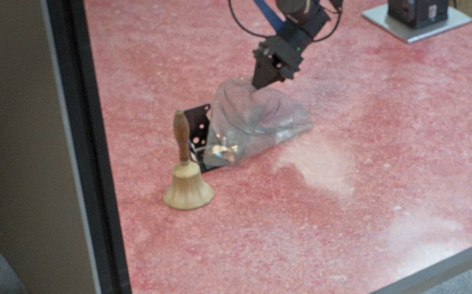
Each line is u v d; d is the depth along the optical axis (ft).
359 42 7.352
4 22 4.065
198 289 5.357
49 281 4.971
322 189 5.998
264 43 6.149
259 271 5.451
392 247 5.568
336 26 6.202
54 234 4.582
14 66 4.167
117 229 4.258
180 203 5.885
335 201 5.904
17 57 4.087
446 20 7.503
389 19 7.545
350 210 5.834
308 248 5.585
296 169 6.163
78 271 4.468
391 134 6.421
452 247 5.551
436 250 5.536
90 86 3.880
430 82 6.891
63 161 4.071
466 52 7.188
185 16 7.757
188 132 5.732
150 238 5.699
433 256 5.498
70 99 3.861
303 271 5.439
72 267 4.527
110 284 4.374
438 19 7.467
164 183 6.098
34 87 4.041
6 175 4.932
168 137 6.481
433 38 7.361
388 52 7.226
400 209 5.826
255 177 6.114
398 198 5.906
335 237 5.651
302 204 5.893
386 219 5.759
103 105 6.805
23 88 4.172
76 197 4.098
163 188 6.060
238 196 5.973
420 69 7.029
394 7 7.511
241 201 5.935
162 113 6.703
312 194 5.964
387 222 5.738
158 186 6.077
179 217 5.838
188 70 7.125
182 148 5.779
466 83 6.865
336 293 5.297
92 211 4.150
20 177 4.723
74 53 3.814
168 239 5.687
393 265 5.452
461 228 5.674
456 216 5.759
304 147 6.342
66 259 4.563
